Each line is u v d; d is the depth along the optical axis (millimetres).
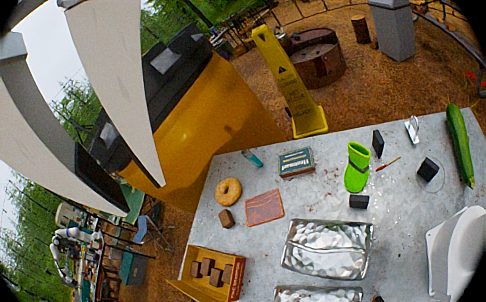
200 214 493
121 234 2187
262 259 304
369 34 1251
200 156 616
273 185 396
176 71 475
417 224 143
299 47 1789
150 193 719
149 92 433
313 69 1331
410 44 724
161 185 63
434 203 130
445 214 101
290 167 365
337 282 190
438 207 120
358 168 240
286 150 428
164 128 522
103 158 487
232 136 674
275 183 395
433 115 180
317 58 1223
